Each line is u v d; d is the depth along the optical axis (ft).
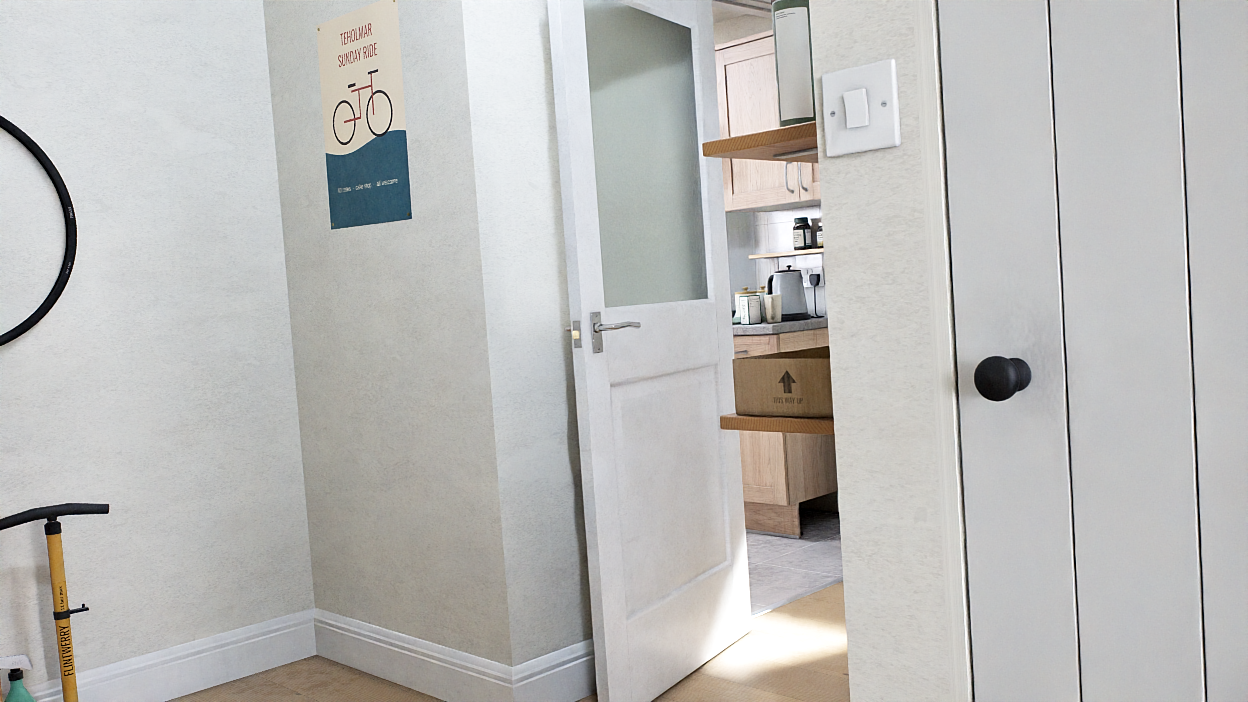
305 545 11.561
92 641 10.056
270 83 11.316
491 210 9.191
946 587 3.616
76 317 9.985
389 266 10.077
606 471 9.037
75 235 9.858
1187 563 3.084
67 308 9.932
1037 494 3.375
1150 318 3.096
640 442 9.545
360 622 10.966
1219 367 2.981
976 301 3.460
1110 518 3.224
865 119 3.628
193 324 10.742
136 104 10.378
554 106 9.693
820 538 15.194
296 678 10.853
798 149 4.454
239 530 11.053
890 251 3.652
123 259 10.281
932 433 3.602
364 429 10.626
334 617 11.297
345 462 10.930
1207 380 3.005
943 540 3.608
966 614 3.590
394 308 10.079
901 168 3.597
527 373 9.448
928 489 3.631
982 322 3.452
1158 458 3.114
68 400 9.930
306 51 10.765
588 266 8.899
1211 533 3.032
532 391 9.486
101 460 10.126
